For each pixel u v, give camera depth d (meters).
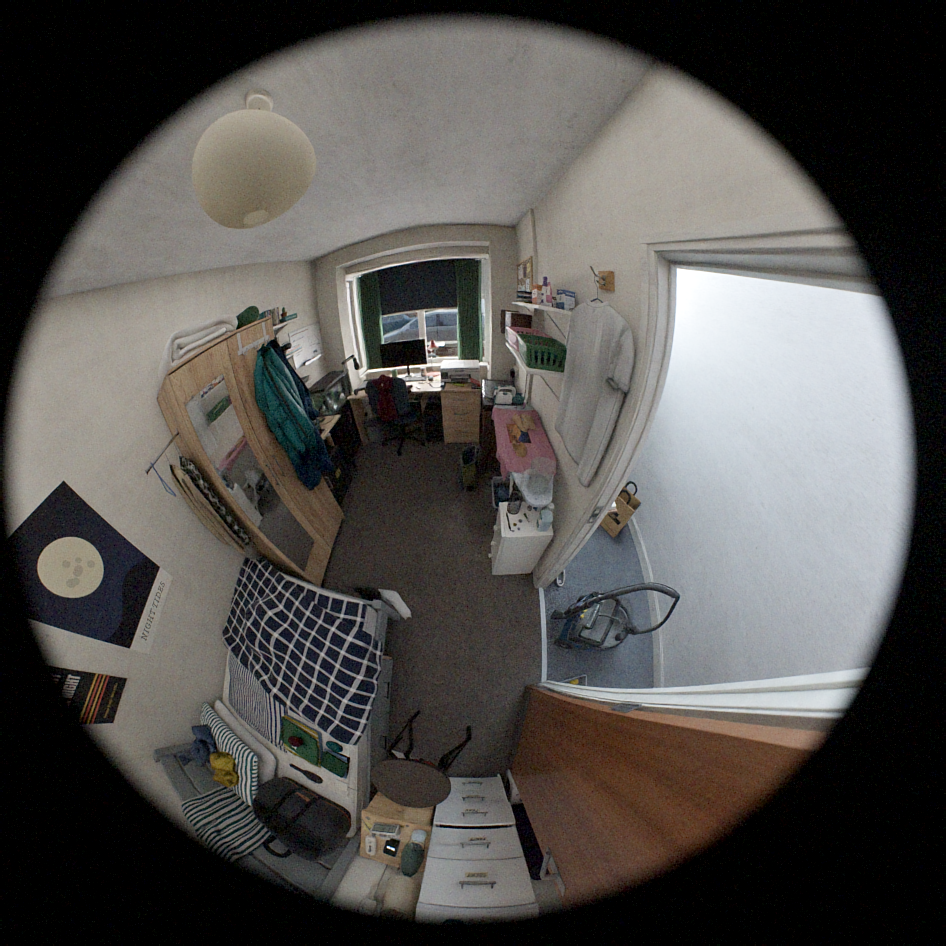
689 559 0.811
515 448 1.295
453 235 1.249
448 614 1.398
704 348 0.541
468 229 1.183
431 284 2.035
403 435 2.800
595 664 0.892
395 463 2.610
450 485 2.338
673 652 0.508
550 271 0.893
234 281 0.404
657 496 1.388
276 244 0.433
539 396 1.617
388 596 1.488
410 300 2.184
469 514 2.070
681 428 1.041
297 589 0.913
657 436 1.388
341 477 2.148
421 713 0.736
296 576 1.325
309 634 0.714
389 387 2.042
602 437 0.678
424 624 1.334
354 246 1.219
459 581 1.600
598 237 0.316
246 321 0.574
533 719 0.502
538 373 0.987
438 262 1.808
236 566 0.896
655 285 0.223
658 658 0.621
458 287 1.993
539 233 0.770
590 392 0.721
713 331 0.378
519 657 1.096
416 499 2.214
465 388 2.317
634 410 0.519
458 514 2.074
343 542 1.835
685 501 0.995
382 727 0.508
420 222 1.006
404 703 0.796
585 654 0.994
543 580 1.382
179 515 0.403
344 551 1.766
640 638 0.909
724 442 0.553
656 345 0.349
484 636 1.255
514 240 1.242
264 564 0.976
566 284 0.769
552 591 1.469
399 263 1.772
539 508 1.299
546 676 0.929
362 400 2.867
